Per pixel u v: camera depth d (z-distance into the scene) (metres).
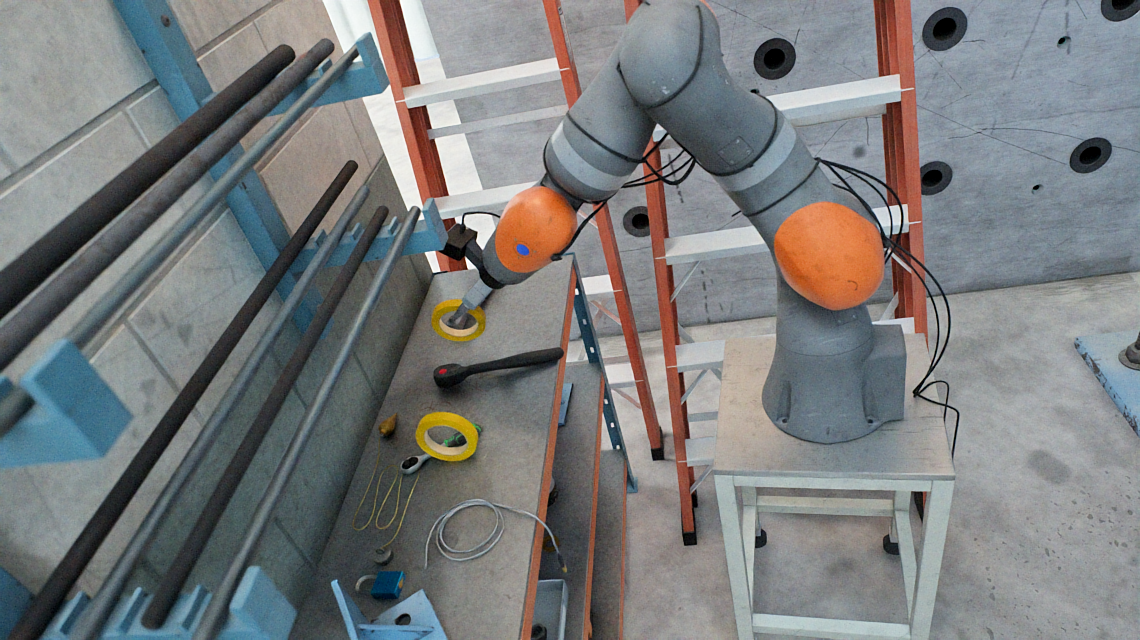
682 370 1.844
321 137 1.427
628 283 2.764
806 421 1.313
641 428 2.486
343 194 1.488
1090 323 2.425
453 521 1.200
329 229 1.415
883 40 1.550
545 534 1.582
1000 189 2.422
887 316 1.863
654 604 1.961
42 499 0.752
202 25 1.106
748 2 2.108
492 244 1.265
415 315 1.771
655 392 2.611
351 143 1.550
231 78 1.163
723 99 0.938
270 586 0.627
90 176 0.865
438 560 1.143
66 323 0.808
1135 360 2.183
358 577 1.149
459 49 2.248
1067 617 1.702
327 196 1.265
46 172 0.806
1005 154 2.344
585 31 2.190
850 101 1.519
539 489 1.216
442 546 1.163
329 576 1.163
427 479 1.288
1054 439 2.099
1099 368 2.217
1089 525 1.869
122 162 0.918
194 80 1.011
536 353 1.462
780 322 1.293
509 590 1.073
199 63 1.089
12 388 0.466
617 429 2.114
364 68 0.971
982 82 2.205
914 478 1.230
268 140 0.774
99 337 0.851
